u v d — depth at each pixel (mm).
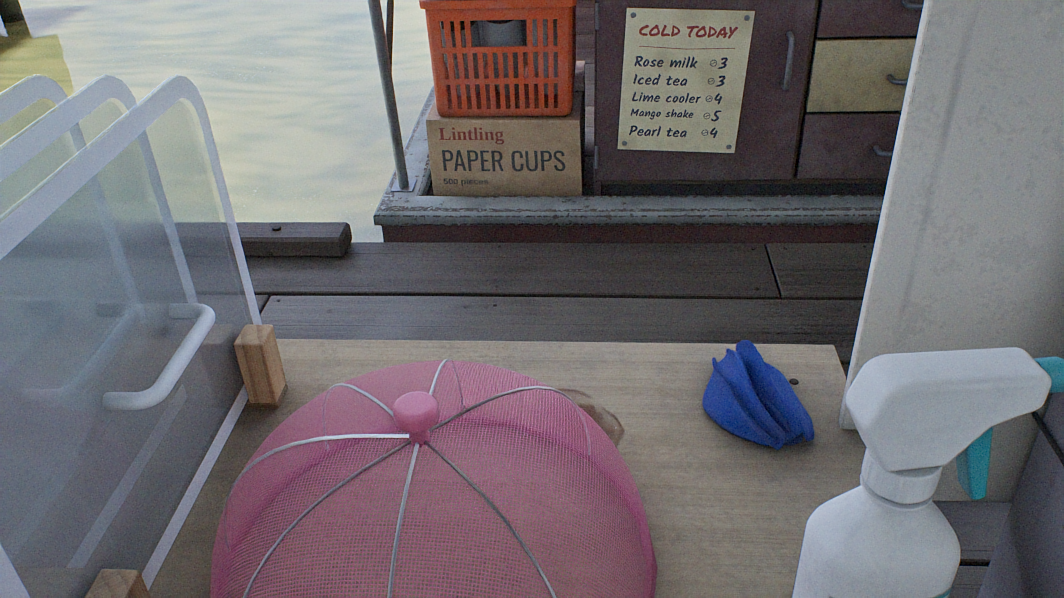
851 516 426
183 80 649
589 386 775
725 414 717
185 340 591
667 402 753
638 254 1825
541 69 1836
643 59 1785
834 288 1693
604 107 1850
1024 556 718
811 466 683
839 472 677
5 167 537
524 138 1916
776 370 765
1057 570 666
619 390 769
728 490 665
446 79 1863
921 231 614
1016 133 571
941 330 658
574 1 1752
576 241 1933
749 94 1813
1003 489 741
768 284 1712
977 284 634
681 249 1836
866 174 1893
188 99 657
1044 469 686
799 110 1825
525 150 1931
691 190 1992
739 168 1905
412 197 1972
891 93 1792
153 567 606
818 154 1875
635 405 752
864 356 676
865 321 659
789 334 1574
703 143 1876
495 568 612
